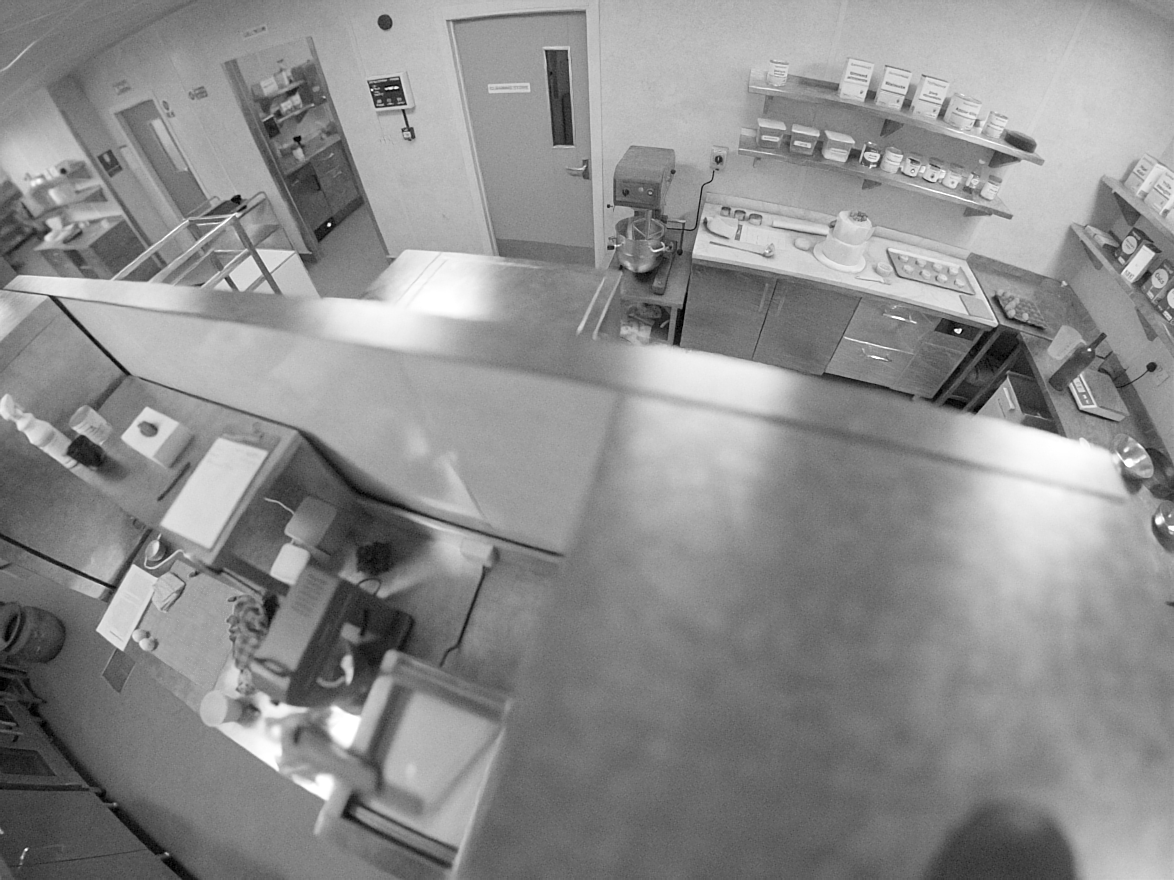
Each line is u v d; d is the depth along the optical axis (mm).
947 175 1909
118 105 2769
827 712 324
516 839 275
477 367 617
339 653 1089
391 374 697
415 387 709
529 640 1176
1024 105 1566
